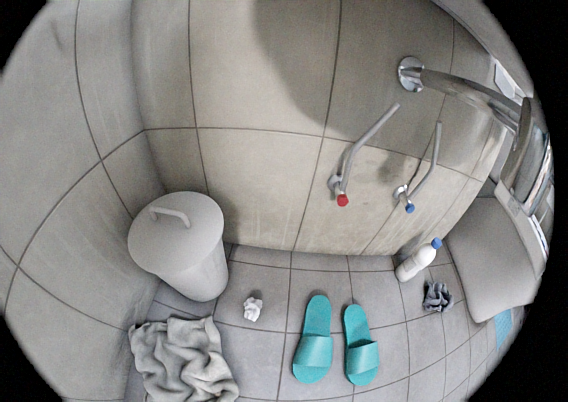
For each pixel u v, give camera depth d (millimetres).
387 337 308
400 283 439
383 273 479
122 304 266
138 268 345
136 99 282
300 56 219
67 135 141
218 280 377
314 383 242
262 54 224
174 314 371
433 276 429
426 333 272
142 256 245
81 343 108
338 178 348
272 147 334
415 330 296
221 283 405
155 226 290
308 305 401
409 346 261
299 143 320
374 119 263
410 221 409
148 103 291
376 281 460
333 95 252
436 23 95
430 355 202
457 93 95
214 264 325
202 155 365
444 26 88
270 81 253
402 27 137
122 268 288
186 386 202
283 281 479
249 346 329
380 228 442
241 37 207
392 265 499
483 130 177
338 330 355
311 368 266
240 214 473
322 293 446
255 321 384
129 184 315
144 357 219
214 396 199
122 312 258
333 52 205
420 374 164
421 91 201
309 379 242
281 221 470
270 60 230
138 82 259
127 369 192
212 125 317
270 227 492
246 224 498
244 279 479
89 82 150
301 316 395
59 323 81
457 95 97
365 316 359
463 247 408
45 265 97
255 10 173
